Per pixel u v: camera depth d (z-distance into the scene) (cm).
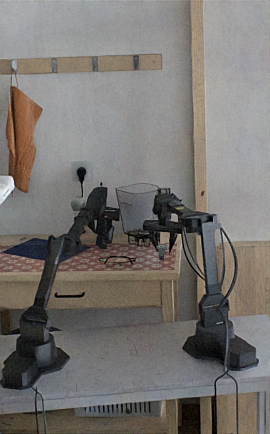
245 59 340.6
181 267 366.7
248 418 363.0
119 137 353.3
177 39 340.6
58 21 342.3
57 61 344.9
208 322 292.5
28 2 341.2
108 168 357.3
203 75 312.7
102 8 339.6
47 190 362.0
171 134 351.3
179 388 274.3
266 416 329.9
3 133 356.7
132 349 298.6
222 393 276.2
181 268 366.9
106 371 283.5
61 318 377.6
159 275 315.6
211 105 346.7
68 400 271.4
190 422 383.5
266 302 356.4
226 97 345.4
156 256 332.4
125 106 349.6
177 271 315.9
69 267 324.7
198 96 315.0
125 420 344.0
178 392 274.5
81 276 318.2
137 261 327.9
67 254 304.4
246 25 337.0
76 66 344.9
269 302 356.3
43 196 362.9
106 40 342.9
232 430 364.2
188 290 369.4
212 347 291.1
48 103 351.7
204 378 275.9
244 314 357.8
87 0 339.2
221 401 363.1
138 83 346.6
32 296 324.2
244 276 355.9
